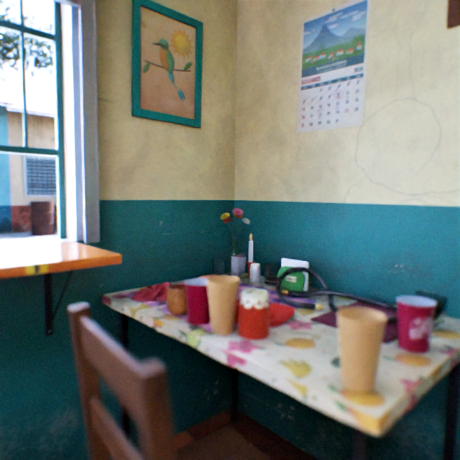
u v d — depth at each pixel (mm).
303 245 1607
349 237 1447
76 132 1345
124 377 580
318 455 1607
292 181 1632
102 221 1443
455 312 1190
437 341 986
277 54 1656
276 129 1682
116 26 1421
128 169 1499
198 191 1745
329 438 1562
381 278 1362
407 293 1297
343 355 736
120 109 1457
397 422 1347
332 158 1483
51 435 1374
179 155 1658
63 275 1359
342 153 1450
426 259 1246
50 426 1369
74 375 1415
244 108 1820
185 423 1799
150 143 1557
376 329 703
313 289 1515
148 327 1618
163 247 1639
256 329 970
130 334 1562
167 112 1595
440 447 1244
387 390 734
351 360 721
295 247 1639
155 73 1542
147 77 1519
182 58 1625
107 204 1451
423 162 1237
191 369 1799
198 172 1736
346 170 1441
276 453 1645
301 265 1468
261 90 1735
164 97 1579
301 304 1260
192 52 1657
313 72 1525
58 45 1366
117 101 1446
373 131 1355
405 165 1280
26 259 988
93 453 814
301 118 1577
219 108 1791
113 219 1472
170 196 1643
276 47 1658
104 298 1391
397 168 1300
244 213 1858
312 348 930
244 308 978
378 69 1330
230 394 1993
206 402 1881
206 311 1083
